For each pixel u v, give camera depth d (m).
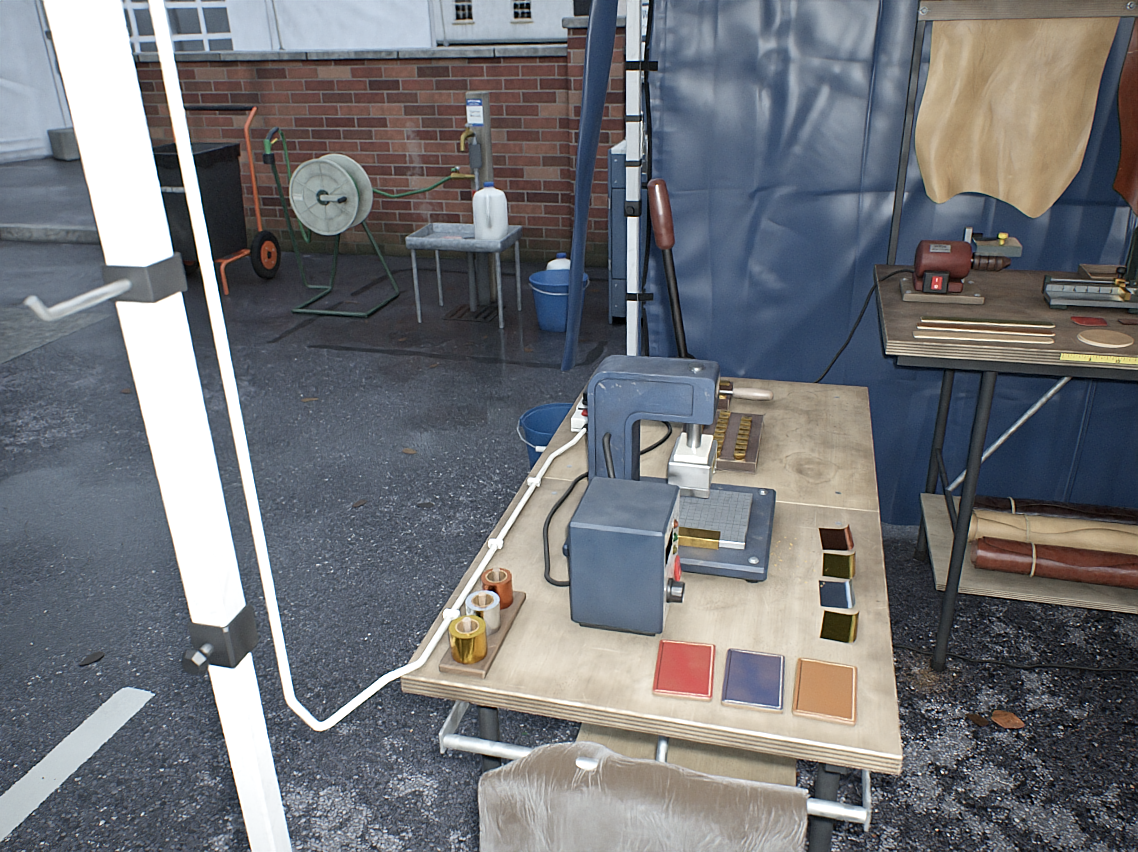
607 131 5.427
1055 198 2.263
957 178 2.300
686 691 1.057
